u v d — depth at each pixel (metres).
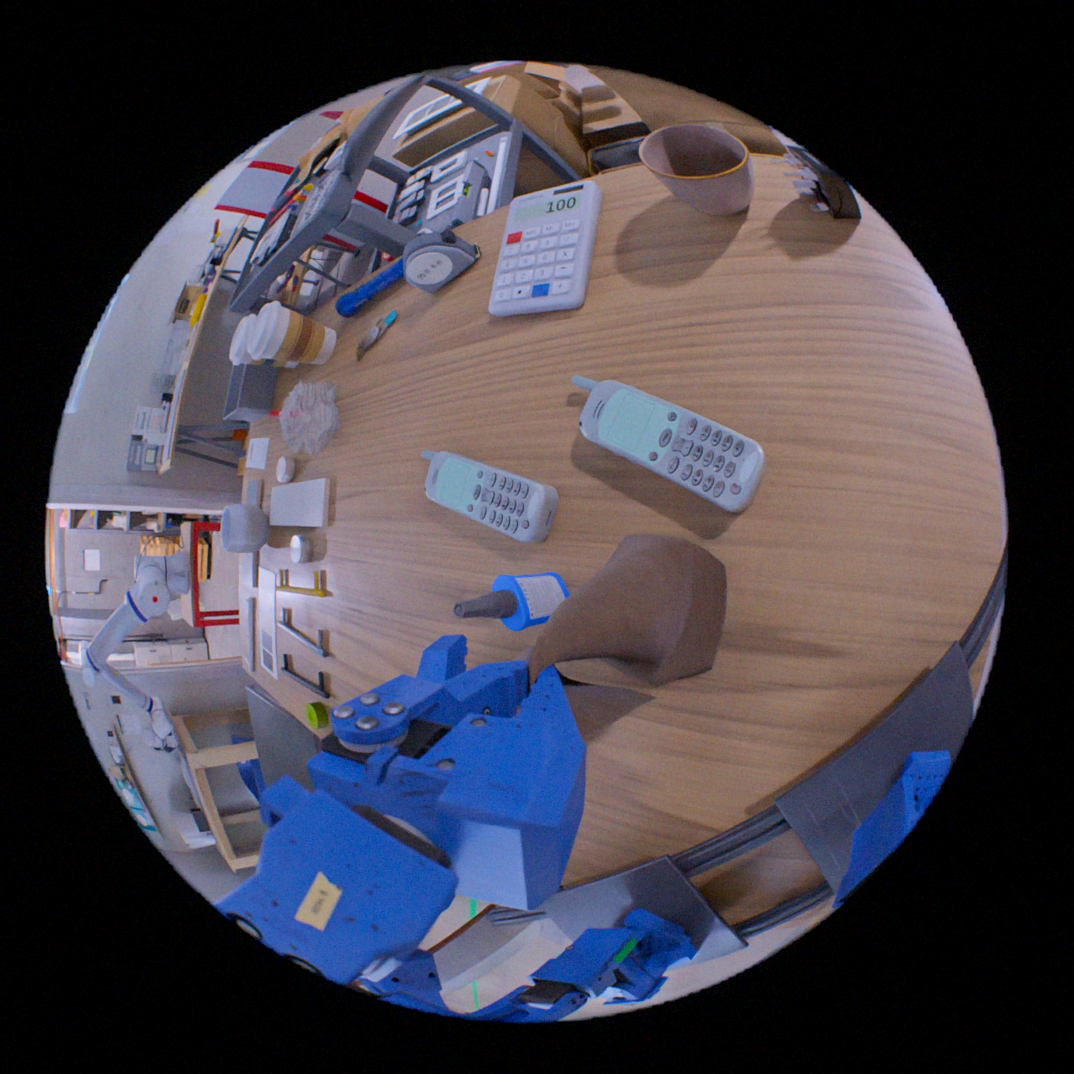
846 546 0.222
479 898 0.080
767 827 0.217
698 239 0.271
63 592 2.252
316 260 2.301
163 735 1.398
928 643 0.180
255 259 0.595
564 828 0.083
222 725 2.061
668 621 0.233
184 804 1.689
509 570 0.372
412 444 0.450
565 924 0.295
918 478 0.189
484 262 0.400
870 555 0.212
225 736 2.069
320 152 0.496
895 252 0.162
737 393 0.264
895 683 0.194
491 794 0.081
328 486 0.549
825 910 0.167
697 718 0.275
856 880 0.089
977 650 0.135
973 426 0.149
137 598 1.224
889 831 0.101
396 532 0.461
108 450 1.410
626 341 0.311
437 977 0.111
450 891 0.055
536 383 0.359
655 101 0.562
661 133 0.213
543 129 0.829
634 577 0.228
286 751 1.065
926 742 0.151
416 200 0.860
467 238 0.418
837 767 0.192
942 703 0.149
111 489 1.456
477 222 0.411
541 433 0.356
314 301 2.269
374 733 0.099
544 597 0.311
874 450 0.209
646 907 0.254
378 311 0.508
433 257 0.379
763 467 0.240
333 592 0.539
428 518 0.431
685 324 0.283
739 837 0.228
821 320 0.223
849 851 0.167
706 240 0.267
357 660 0.507
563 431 0.343
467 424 0.404
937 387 0.171
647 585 0.227
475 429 0.398
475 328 0.403
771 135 0.507
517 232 0.351
